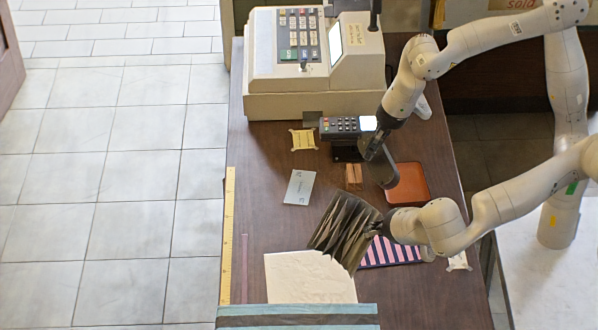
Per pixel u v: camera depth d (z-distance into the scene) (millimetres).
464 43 1995
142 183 3966
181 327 3369
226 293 2269
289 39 2830
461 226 1627
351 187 2536
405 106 2119
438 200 1633
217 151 4120
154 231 3745
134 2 5096
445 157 2645
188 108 4361
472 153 4082
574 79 2077
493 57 4082
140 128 4253
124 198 3896
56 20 4968
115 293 3497
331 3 2877
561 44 2067
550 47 2080
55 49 4757
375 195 2529
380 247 2375
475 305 2229
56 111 4359
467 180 3948
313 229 2433
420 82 2082
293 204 2507
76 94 4459
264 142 2708
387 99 2134
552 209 2326
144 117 4315
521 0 3890
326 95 2719
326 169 2613
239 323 2197
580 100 2116
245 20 4412
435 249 1640
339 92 2713
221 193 3911
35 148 4156
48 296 3491
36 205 3872
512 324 2251
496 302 3435
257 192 2545
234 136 2731
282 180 2581
